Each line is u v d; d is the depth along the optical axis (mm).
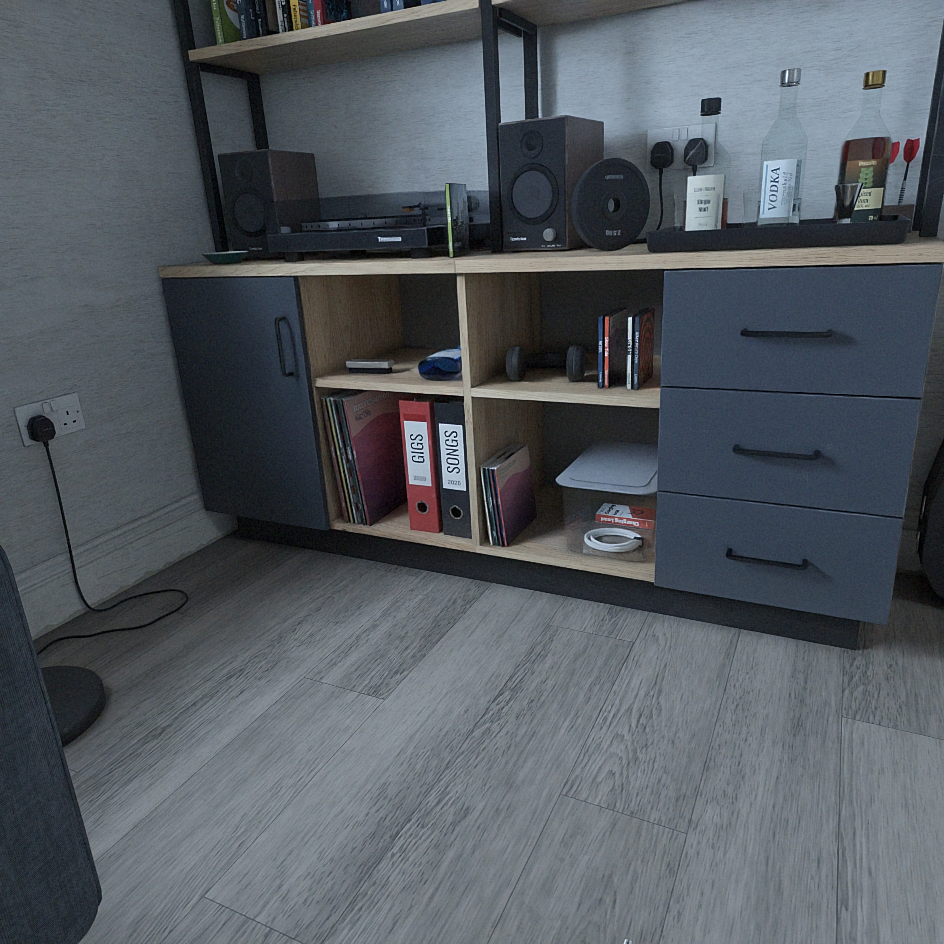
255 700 1360
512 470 1666
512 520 1666
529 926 906
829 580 1316
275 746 1238
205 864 1021
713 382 1295
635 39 1592
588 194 1377
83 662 1515
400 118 1882
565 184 1456
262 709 1334
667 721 1243
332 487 1824
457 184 1507
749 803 1069
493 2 1437
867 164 1257
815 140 1506
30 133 1520
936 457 1551
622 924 902
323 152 2011
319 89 1957
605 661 1414
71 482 1673
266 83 2021
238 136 2015
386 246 1557
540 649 1464
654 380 1508
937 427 1573
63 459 1650
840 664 1368
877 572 1276
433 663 1438
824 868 962
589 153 1527
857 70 1442
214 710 1339
